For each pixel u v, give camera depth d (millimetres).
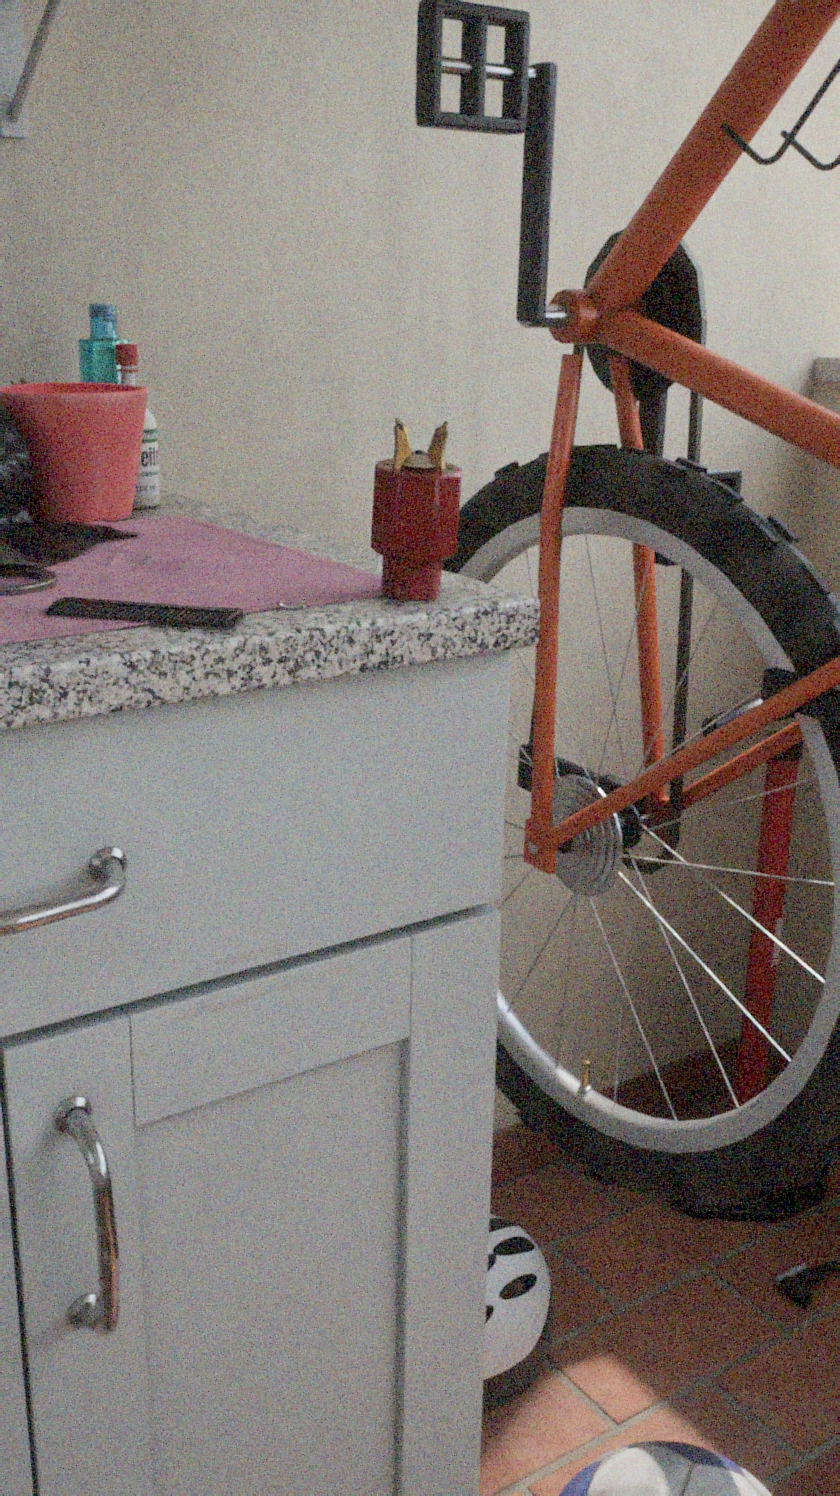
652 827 1224
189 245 1240
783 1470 1359
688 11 1477
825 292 1701
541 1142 1805
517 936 1693
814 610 992
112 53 1160
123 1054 776
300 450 1355
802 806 1858
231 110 1229
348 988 855
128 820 740
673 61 1483
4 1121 754
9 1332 782
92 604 772
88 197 1180
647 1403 1435
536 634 839
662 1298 1585
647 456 1118
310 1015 844
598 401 1547
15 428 994
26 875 715
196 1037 801
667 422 1612
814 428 968
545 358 1491
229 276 1268
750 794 1869
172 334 1252
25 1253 774
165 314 1244
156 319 1240
